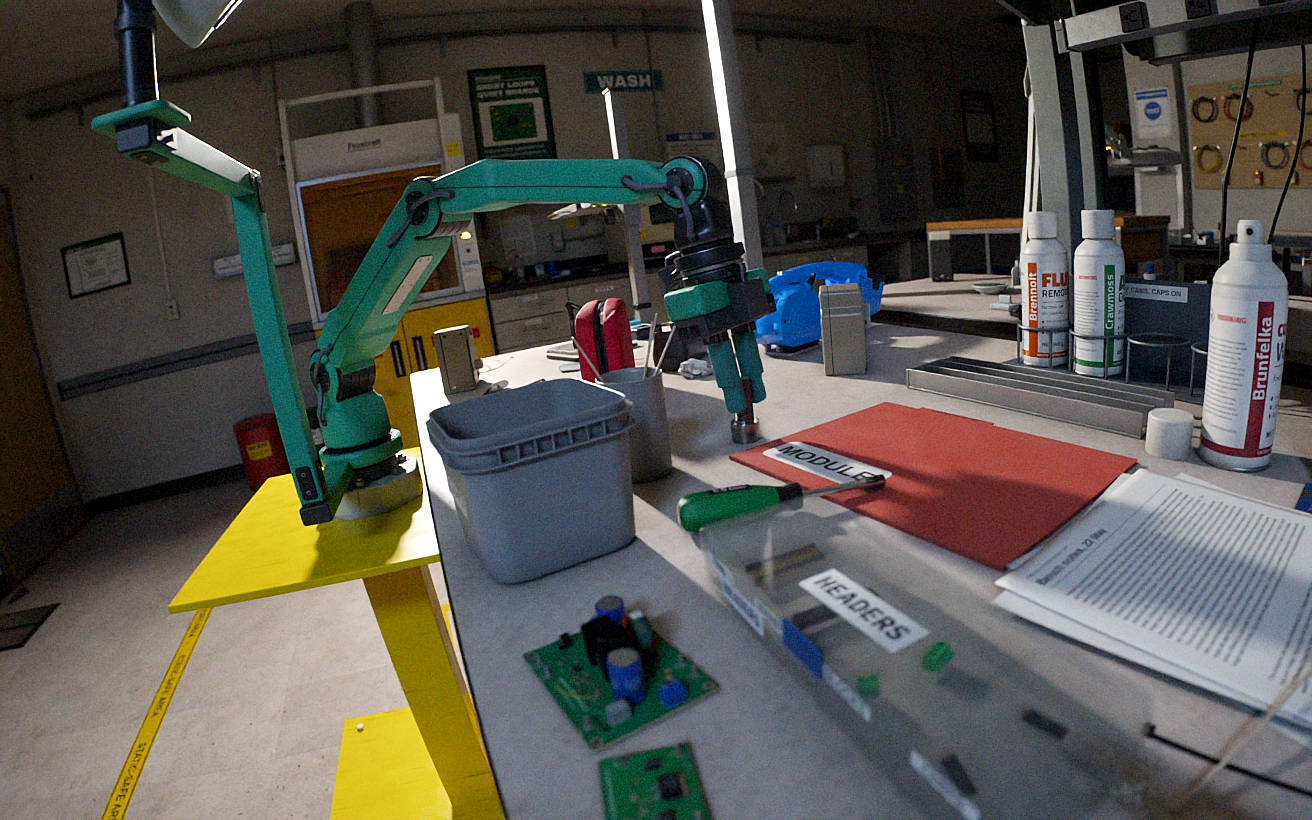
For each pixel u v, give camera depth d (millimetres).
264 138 3233
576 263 4151
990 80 5403
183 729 1304
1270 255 336
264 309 646
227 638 1754
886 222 5146
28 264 2737
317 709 1409
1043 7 692
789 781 222
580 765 246
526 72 3775
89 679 1493
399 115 3531
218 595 674
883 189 4988
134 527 2862
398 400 3258
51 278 2827
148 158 364
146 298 3118
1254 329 344
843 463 528
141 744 1229
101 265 2955
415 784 1142
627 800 221
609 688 292
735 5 4061
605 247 4230
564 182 610
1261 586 241
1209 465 395
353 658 1635
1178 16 498
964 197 5479
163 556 2446
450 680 1020
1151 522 330
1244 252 346
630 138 4143
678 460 607
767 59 4422
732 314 583
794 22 4449
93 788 1051
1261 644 206
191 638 1753
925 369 741
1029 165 1044
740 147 1633
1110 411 495
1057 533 360
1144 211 2866
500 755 255
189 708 1392
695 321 566
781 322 969
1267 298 333
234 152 3176
